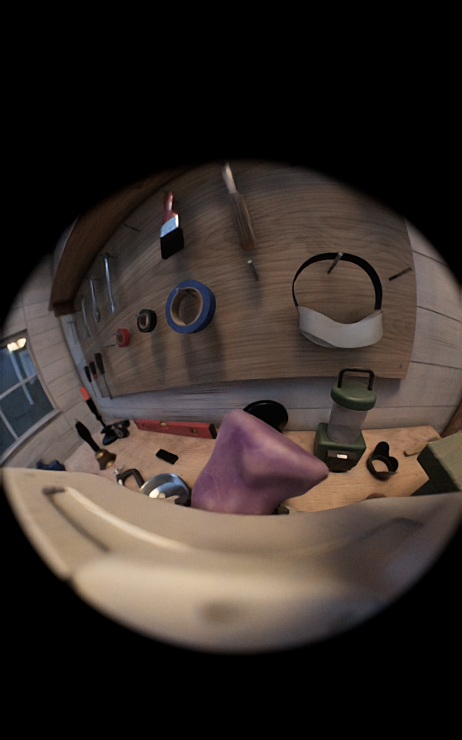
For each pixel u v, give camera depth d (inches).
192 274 8.25
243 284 8.15
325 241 4.46
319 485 9.12
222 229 5.46
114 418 29.95
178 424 17.51
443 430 7.36
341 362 9.30
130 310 11.22
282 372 11.41
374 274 3.78
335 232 3.69
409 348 6.05
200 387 15.83
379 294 4.51
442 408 6.58
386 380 9.02
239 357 11.73
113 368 17.73
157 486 10.87
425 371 6.47
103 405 29.84
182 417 19.93
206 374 13.61
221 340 11.26
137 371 16.28
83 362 22.27
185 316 10.66
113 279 8.90
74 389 25.95
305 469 2.21
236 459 3.04
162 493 9.71
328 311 7.58
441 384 5.77
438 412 7.10
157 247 6.67
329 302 7.18
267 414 12.42
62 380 21.60
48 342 14.75
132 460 15.11
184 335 11.78
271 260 6.56
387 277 4.10
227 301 9.21
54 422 19.15
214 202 3.67
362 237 3.06
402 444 8.69
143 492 9.66
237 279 8.00
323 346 9.16
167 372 14.86
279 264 6.61
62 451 20.61
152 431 20.69
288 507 3.59
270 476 2.47
